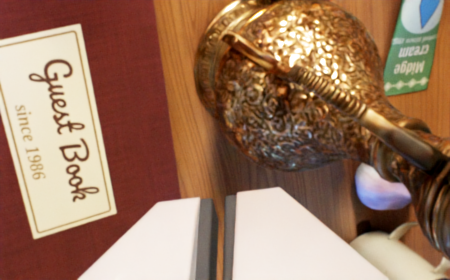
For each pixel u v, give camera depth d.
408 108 0.523
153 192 0.420
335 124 0.343
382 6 0.476
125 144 0.400
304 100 0.353
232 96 0.374
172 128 0.440
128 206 0.416
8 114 0.363
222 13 0.423
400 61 0.496
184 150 0.450
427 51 0.502
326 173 0.511
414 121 0.318
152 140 0.406
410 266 0.506
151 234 0.098
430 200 0.270
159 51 0.387
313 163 0.384
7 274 0.398
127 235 0.099
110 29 0.370
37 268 0.405
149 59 0.386
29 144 0.374
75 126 0.382
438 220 0.267
